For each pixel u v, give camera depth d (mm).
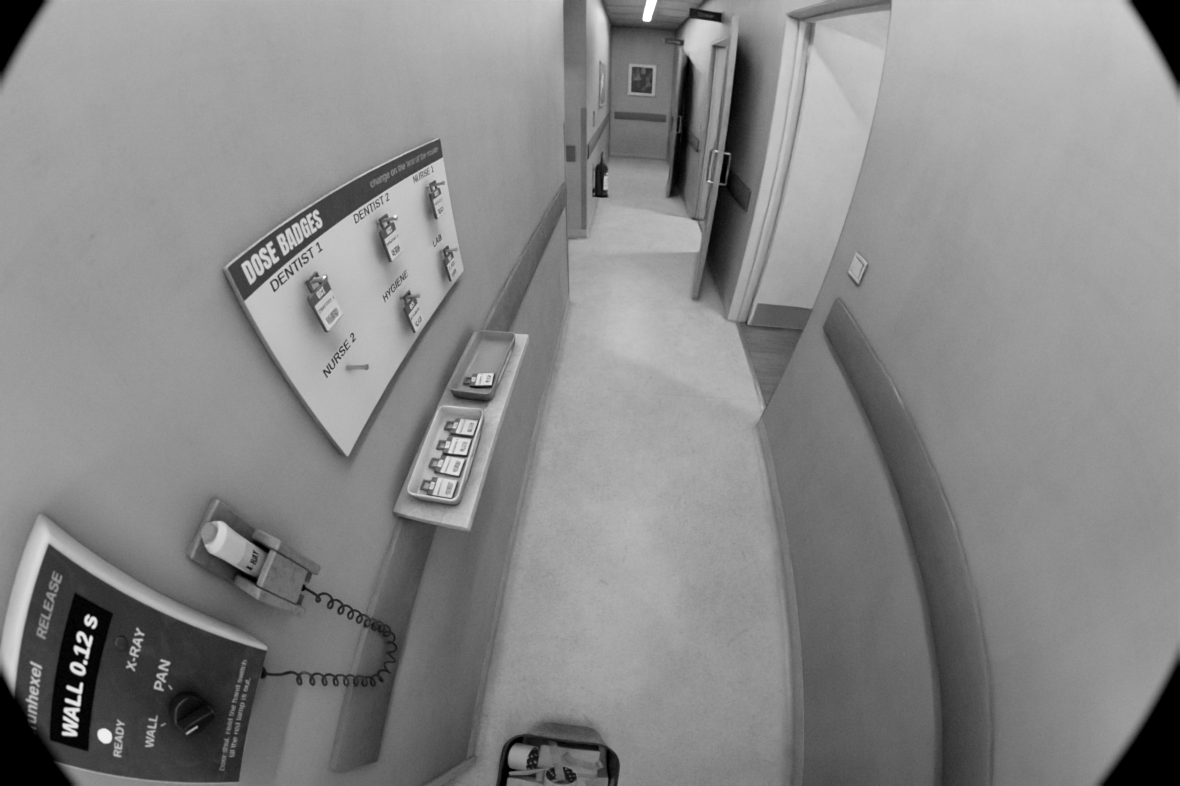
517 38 853
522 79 986
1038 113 199
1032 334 344
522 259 1268
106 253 95
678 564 1387
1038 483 300
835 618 864
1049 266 284
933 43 399
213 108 153
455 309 791
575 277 3001
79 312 79
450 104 595
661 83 5417
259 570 230
